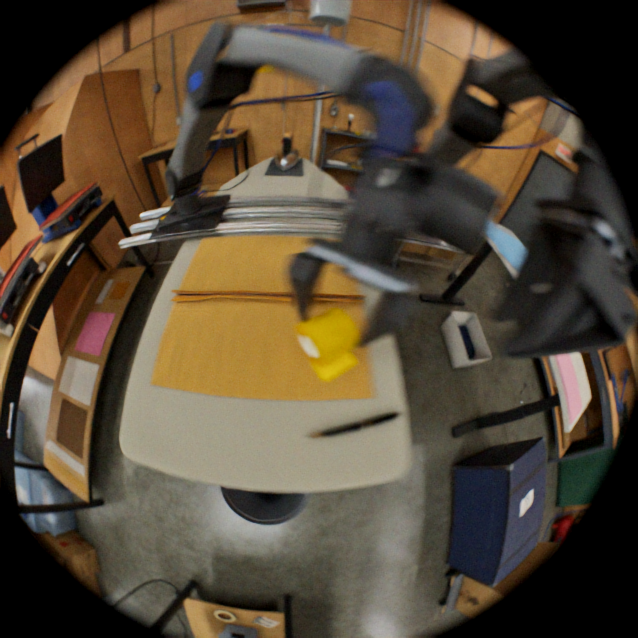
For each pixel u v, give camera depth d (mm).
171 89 1006
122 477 691
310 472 210
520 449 549
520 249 786
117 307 1159
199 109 160
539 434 857
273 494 737
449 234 132
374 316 212
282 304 338
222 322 313
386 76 65
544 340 64
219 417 239
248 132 1716
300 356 293
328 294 331
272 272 373
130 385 241
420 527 665
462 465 786
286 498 657
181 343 287
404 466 213
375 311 219
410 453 952
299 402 259
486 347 1156
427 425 1042
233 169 2127
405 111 80
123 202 1465
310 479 205
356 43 718
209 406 245
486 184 94
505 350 87
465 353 1116
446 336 1360
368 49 762
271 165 704
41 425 606
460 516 595
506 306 107
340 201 516
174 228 408
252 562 554
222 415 241
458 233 125
